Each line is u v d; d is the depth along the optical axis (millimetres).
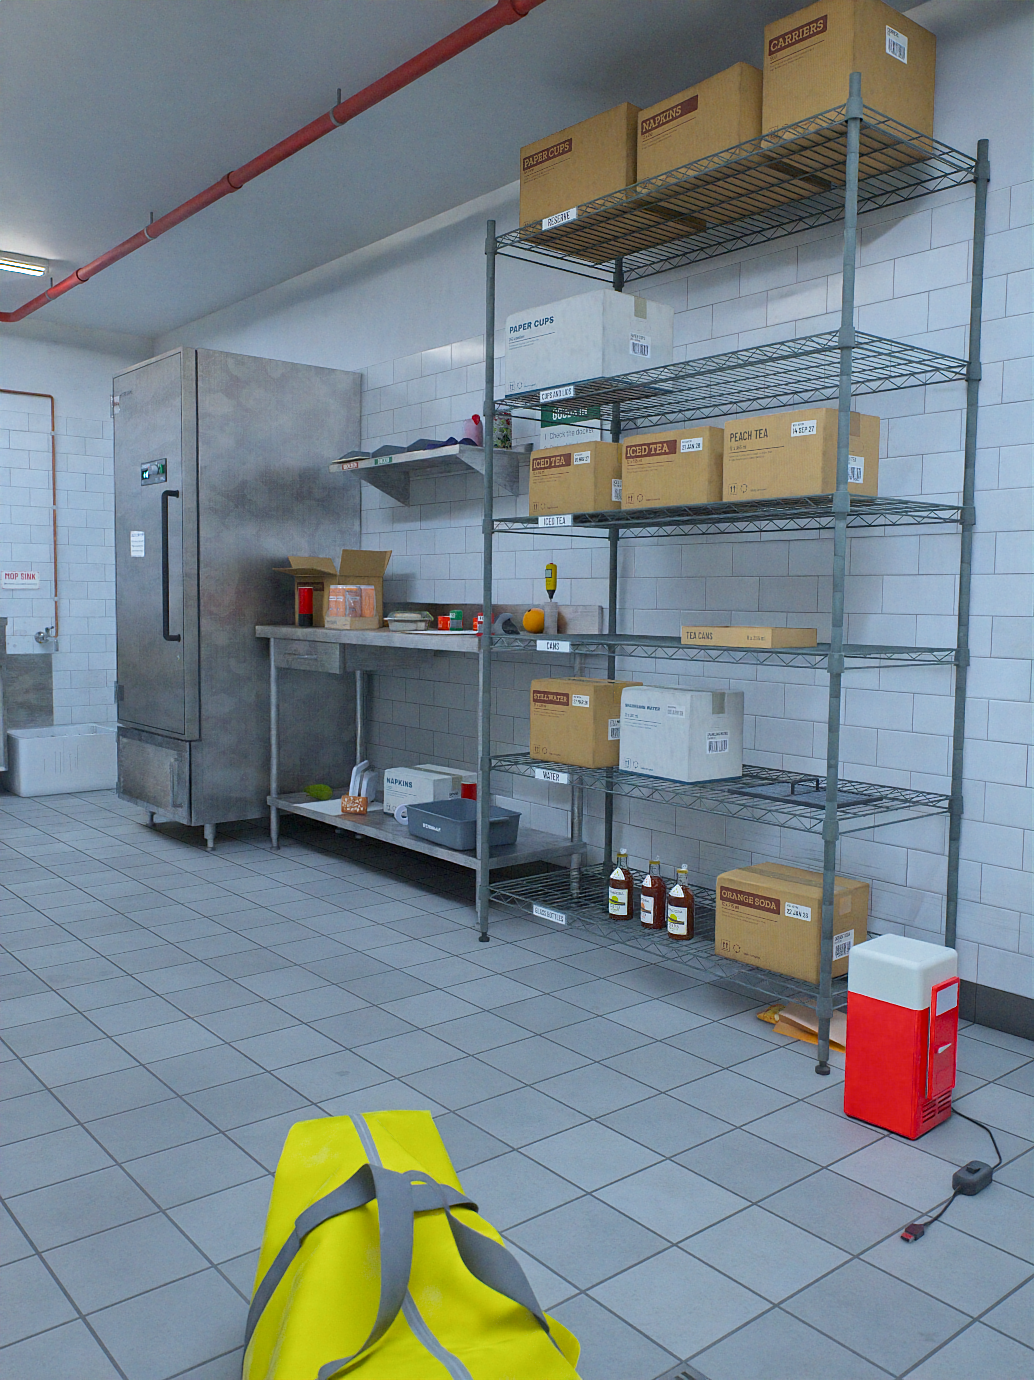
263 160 3625
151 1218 1875
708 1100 2343
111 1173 2019
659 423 3526
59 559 6283
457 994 2954
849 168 2339
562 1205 1930
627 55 3078
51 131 3628
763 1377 1508
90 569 6394
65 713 6358
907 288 2858
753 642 2661
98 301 5725
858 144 2336
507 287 4069
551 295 3889
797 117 2535
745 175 2761
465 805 4021
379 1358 1087
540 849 3677
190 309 5864
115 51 3089
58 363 6212
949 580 2801
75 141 3706
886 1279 1729
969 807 2783
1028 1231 1867
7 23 2944
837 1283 1718
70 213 4407
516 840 3768
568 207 3122
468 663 4333
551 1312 1640
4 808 5438
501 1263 1140
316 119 3369
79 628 6376
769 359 2525
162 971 3107
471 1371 1016
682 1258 1779
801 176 2745
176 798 4557
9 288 5501
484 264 4165
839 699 2421
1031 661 2651
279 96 3355
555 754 3250
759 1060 2551
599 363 2981
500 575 4162
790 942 2595
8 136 3672
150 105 3427
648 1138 2174
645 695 2982
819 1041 2480
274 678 4553
